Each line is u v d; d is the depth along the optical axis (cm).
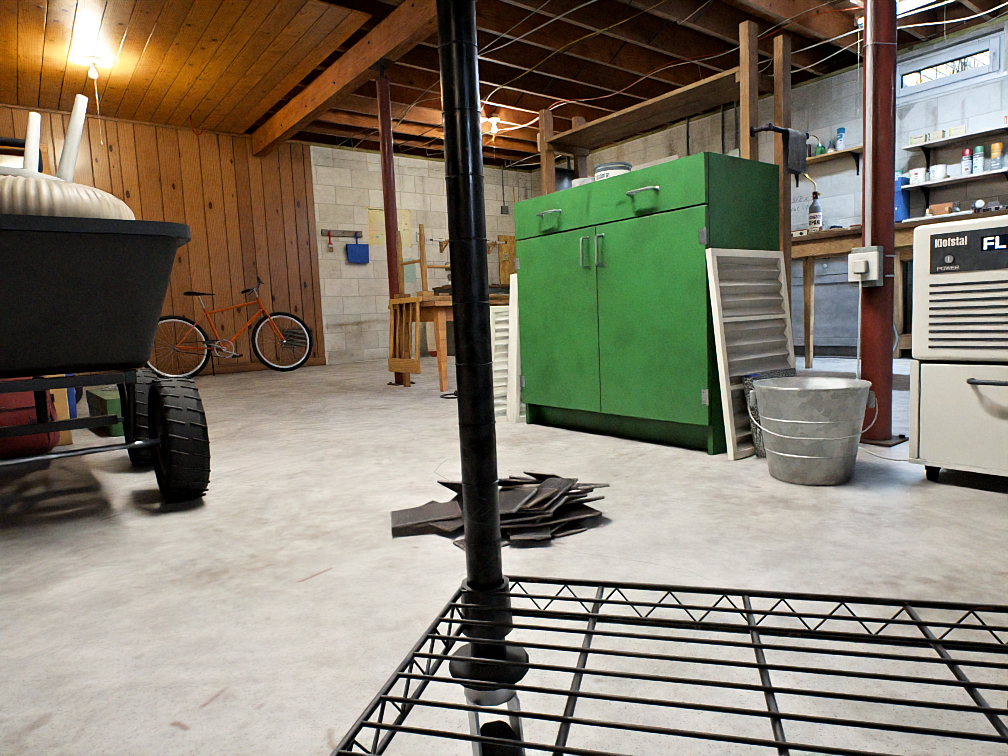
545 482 141.8
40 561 130.0
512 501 131.2
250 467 208.4
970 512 133.7
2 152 545.8
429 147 741.0
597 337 226.8
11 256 133.1
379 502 161.2
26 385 143.6
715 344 193.2
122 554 131.9
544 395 252.8
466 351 52.9
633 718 71.3
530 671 81.7
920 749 64.4
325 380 518.2
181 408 159.4
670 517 139.3
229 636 94.6
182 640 94.1
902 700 37.2
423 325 788.8
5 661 90.3
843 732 67.4
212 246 637.8
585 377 233.5
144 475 203.8
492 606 51.6
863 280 194.7
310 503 163.2
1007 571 104.6
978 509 135.3
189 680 83.2
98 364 153.5
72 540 142.4
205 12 396.3
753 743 34.3
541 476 151.5
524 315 258.0
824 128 563.4
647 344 209.1
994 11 463.1
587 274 227.7
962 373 147.6
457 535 134.1
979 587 99.3
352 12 404.9
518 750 53.1
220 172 639.1
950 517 131.3
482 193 52.5
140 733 72.7
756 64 241.9
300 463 211.0
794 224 593.0
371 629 94.8
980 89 472.4
